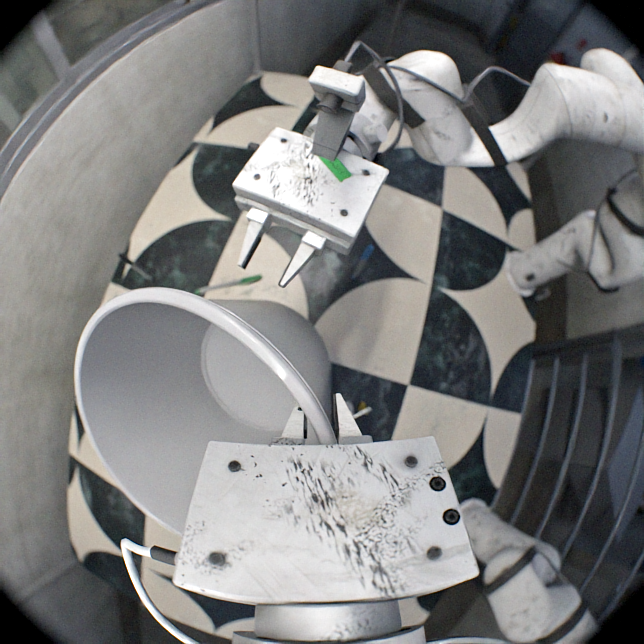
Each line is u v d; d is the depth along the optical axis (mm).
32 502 297
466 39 2584
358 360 541
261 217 224
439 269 597
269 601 58
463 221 634
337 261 576
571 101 107
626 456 560
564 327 1106
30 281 322
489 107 1937
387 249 593
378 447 122
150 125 494
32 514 282
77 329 510
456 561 66
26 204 252
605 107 85
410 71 161
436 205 634
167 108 514
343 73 130
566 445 878
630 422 592
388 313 565
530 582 166
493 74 2149
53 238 357
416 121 214
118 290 519
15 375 306
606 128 101
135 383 285
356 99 143
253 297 546
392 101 204
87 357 198
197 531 79
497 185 684
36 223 296
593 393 939
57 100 203
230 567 68
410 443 122
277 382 422
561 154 1175
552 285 1270
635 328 578
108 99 316
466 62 2205
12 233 241
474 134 238
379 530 84
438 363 555
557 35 693
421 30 2365
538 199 1486
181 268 543
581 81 87
